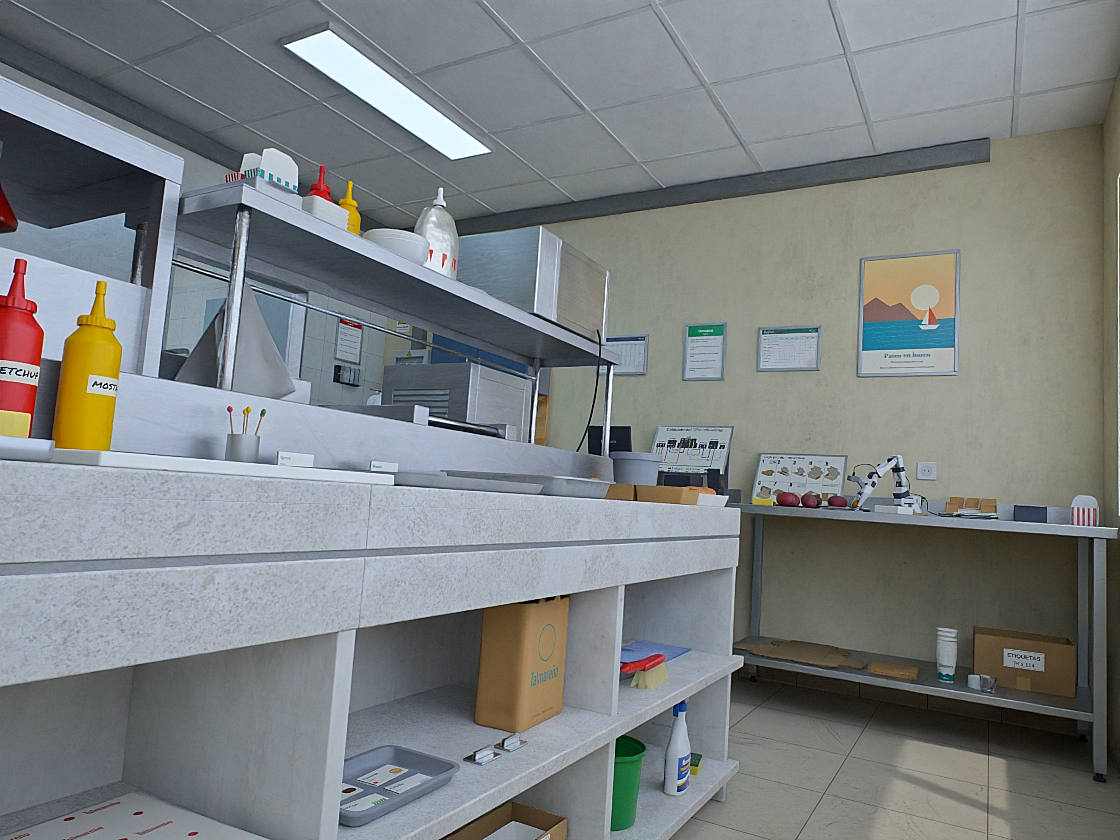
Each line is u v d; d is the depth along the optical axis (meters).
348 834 0.969
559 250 2.253
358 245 1.530
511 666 1.439
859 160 3.931
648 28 2.990
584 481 1.573
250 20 3.106
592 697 1.605
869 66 3.143
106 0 3.046
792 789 2.398
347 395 5.203
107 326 1.021
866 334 3.856
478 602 1.157
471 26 3.055
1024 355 3.505
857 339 3.880
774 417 4.044
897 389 3.758
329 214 1.565
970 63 3.076
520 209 4.992
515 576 1.246
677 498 1.999
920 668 3.325
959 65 3.095
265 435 1.324
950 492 3.590
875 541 3.727
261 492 0.810
